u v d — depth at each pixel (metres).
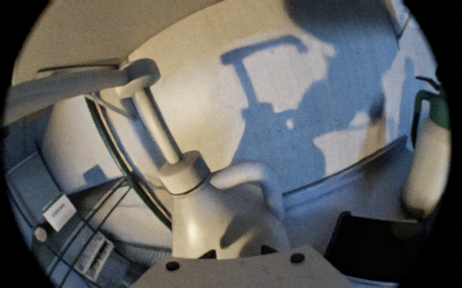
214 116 0.283
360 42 0.178
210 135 0.300
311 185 0.314
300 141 0.287
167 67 0.250
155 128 0.109
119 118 0.302
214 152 0.314
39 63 0.056
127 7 0.104
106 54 0.177
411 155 0.190
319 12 0.173
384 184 0.211
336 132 0.270
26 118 0.172
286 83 0.245
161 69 0.252
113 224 0.564
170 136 0.117
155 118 0.107
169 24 0.205
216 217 0.112
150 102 0.104
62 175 0.490
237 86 0.256
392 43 0.144
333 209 0.260
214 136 0.300
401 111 0.212
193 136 0.304
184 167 0.111
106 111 0.297
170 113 0.287
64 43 0.075
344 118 0.255
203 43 0.228
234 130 0.291
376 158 0.256
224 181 0.125
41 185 0.404
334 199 0.281
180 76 0.256
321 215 0.265
